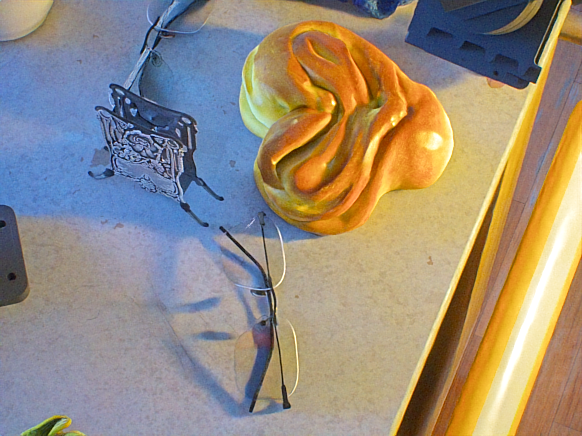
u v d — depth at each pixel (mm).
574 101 2132
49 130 1088
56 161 1077
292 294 1031
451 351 1561
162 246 1047
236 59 1115
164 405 995
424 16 897
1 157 1078
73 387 1001
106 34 1125
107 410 993
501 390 1079
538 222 1138
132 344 1014
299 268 1039
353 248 1046
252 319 1022
